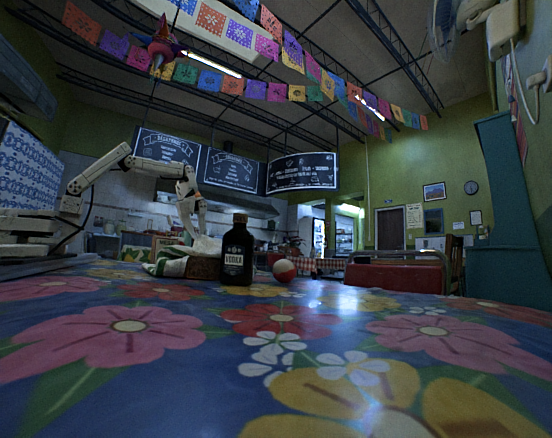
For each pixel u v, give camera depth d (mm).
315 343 154
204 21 1968
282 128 5902
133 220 5447
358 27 2917
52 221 290
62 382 81
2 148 1576
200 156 5165
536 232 1184
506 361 114
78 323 132
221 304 257
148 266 434
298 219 8270
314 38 3238
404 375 100
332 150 7342
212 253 454
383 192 5624
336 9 2671
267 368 113
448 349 125
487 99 3738
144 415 67
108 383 80
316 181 5275
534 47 729
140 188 5648
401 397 82
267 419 70
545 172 774
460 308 225
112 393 75
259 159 8254
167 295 266
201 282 404
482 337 142
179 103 5165
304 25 2999
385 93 4391
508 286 1237
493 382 95
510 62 1080
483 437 69
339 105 5045
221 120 5947
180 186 507
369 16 2524
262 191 6155
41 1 2814
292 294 354
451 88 3830
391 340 152
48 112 2959
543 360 122
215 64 3557
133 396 75
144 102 5023
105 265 435
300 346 148
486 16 932
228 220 7209
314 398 85
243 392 87
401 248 5064
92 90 4078
